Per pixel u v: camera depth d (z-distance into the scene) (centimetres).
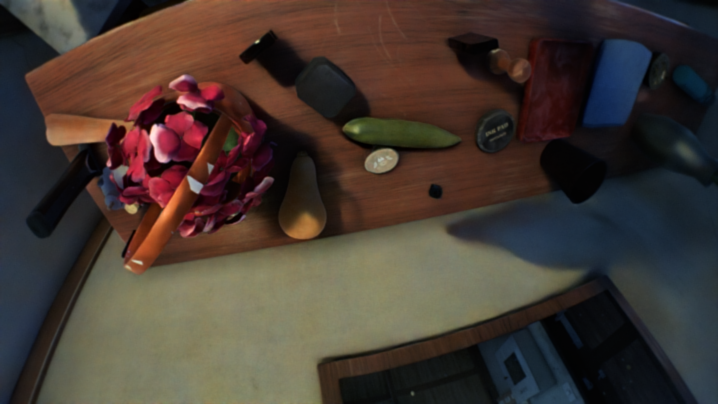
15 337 29.9
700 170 28.9
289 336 36.0
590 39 30.2
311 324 37.1
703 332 21.8
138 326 38.1
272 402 29.2
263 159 24.4
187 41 26.1
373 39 29.4
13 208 34.8
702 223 36.1
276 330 36.8
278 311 39.2
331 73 27.8
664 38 29.2
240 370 32.5
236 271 45.7
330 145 37.8
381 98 34.4
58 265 44.5
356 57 30.6
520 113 37.3
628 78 32.8
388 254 45.1
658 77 32.4
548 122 39.1
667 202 43.0
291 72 30.8
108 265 49.5
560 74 33.6
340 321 37.0
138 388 30.2
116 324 38.4
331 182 41.7
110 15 32.2
